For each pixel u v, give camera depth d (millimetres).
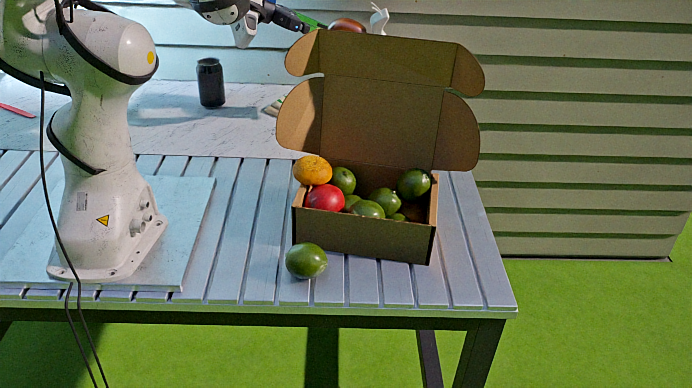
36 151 1194
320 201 945
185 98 1425
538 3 1533
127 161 895
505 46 1605
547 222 2024
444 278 955
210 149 1231
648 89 1704
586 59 1644
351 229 941
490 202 1956
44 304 878
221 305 885
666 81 1691
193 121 1330
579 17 1558
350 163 1053
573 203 1971
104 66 736
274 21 1116
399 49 931
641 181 1919
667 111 1757
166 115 1347
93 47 730
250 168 1181
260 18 1114
